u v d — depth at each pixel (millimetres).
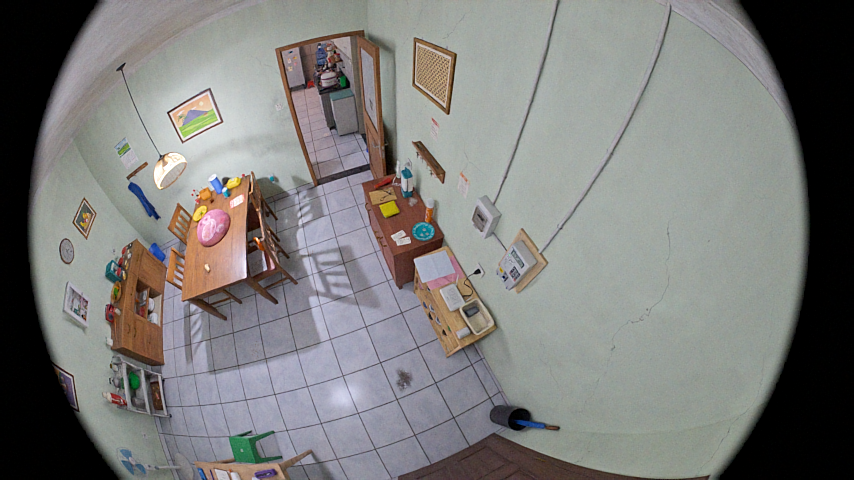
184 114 1630
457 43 986
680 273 392
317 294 2466
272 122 2388
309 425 1618
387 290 2548
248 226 2407
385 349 2166
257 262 2140
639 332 550
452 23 939
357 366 2043
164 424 1008
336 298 2455
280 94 2187
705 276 304
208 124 1914
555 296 974
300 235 2913
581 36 452
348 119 4051
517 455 1017
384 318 2359
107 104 706
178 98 1459
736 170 173
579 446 723
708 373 230
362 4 1784
